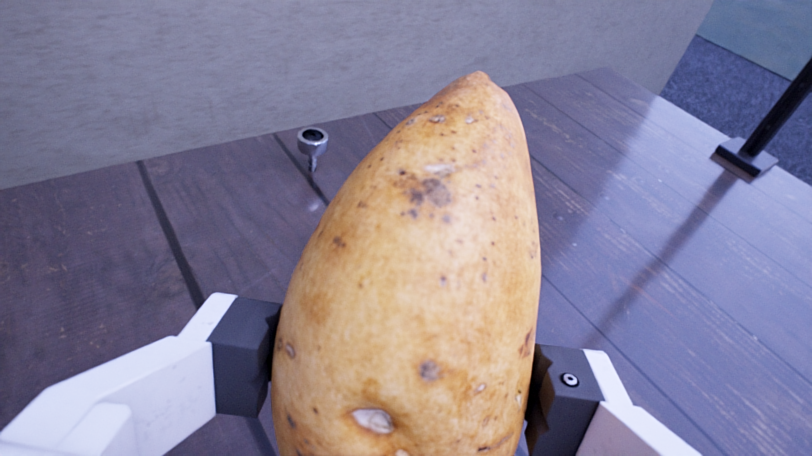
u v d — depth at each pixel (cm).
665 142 58.9
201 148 42.2
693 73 304.7
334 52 77.8
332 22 73.9
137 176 38.2
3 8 49.1
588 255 40.6
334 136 47.1
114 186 36.9
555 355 9.2
